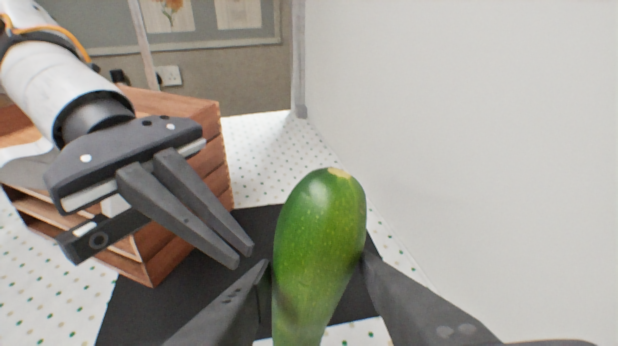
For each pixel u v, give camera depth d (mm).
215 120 550
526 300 347
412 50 473
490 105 353
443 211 464
